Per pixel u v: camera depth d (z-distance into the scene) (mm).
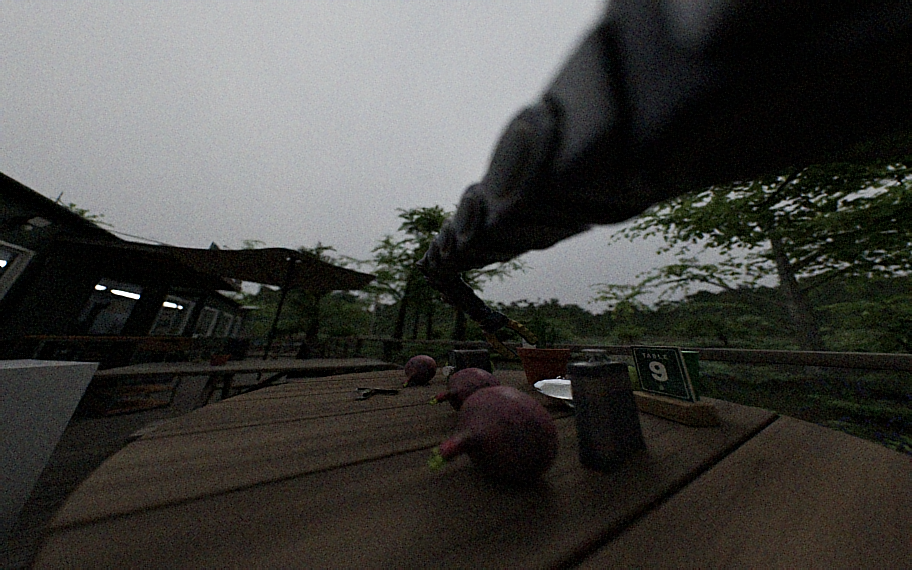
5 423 893
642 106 52
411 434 237
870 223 4059
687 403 286
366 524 122
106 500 136
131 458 182
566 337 20161
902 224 2939
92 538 110
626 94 57
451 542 112
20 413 922
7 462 895
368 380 534
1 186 2038
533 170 82
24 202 2208
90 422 2175
